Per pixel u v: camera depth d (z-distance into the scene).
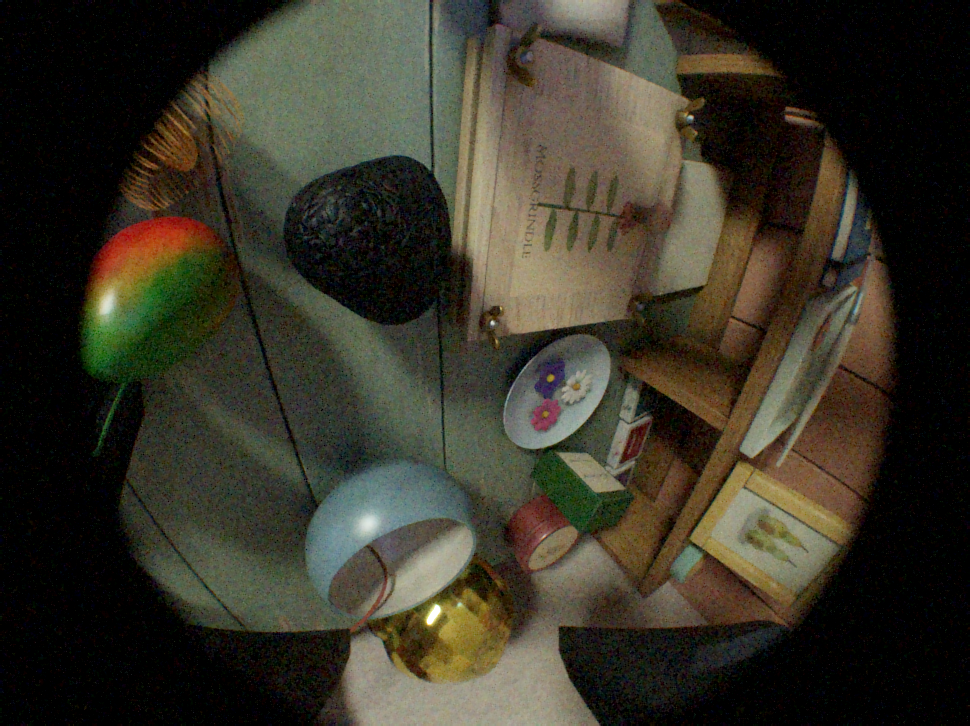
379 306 0.177
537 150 0.210
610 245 0.277
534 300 0.265
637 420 0.490
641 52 0.250
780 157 0.337
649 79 0.266
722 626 0.073
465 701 0.460
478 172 0.204
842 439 0.342
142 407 0.189
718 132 0.333
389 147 0.203
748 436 0.308
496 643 0.311
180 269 0.129
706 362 0.405
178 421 0.210
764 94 0.270
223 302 0.150
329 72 0.170
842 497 0.345
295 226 0.143
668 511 0.596
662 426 0.543
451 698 0.463
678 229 0.356
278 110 0.167
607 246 0.276
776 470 0.418
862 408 0.318
